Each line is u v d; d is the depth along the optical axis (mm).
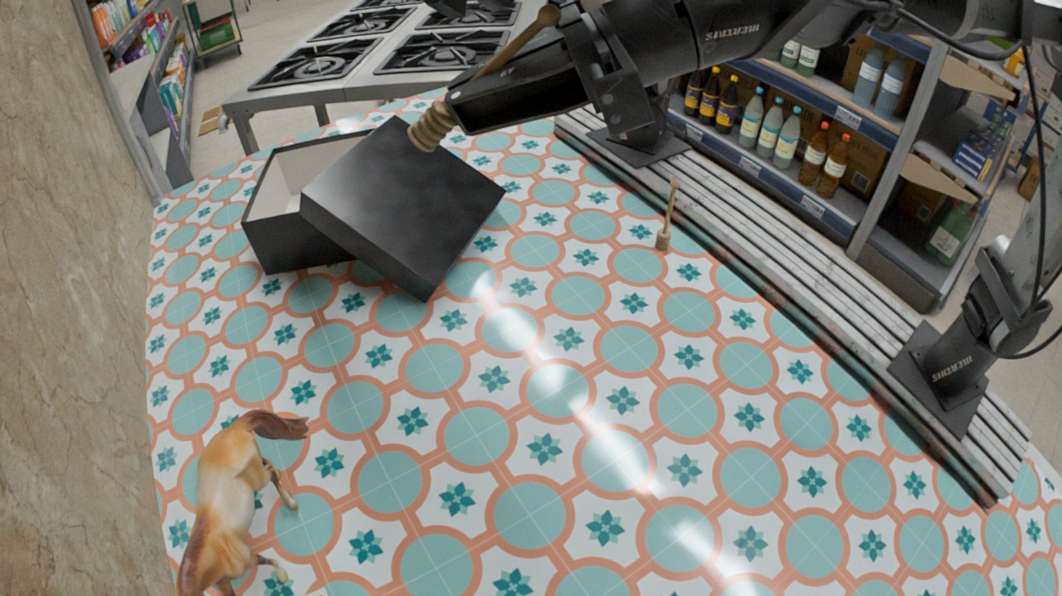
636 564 377
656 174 725
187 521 375
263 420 371
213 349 530
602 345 544
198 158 2588
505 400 495
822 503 403
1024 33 159
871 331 501
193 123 3007
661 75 227
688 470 438
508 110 249
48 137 359
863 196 1980
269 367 515
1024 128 2287
